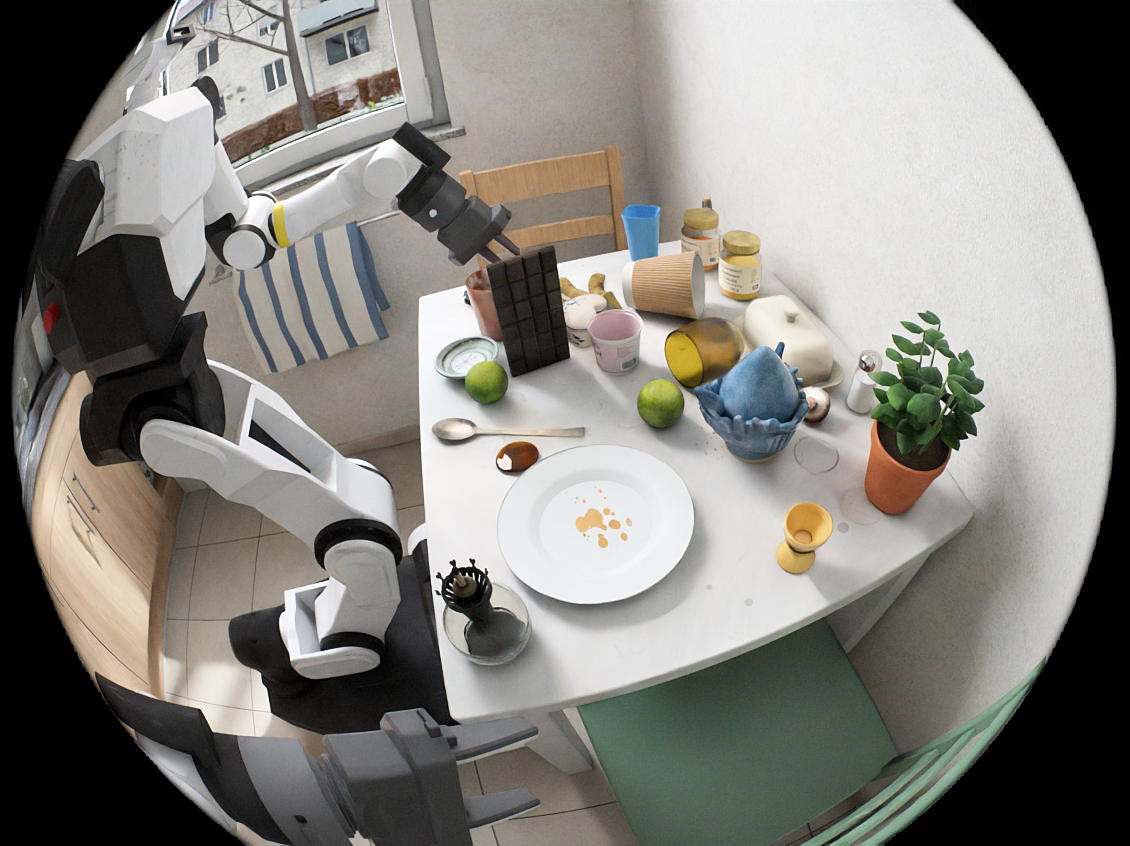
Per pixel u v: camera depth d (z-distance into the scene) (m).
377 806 0.175
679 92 0.994
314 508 0.661
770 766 0.508
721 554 0.492
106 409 0.427
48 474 0.659
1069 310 0.236
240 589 1.325
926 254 0.474
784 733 0.545
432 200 0.712
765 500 0.532
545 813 0.813
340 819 0.156
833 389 0.640
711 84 0.845
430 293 1.457
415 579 1.154
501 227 0.775
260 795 0.130
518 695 0.407
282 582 1.349
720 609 0.446
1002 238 0.328
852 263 0.640
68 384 0.873
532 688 0.411
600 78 1.162
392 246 1.338
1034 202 0.247
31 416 0.757
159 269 0.370
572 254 1.483
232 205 0.624
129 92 0.671
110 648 0.695
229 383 0.627
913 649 0.579
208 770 0.123
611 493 0.563
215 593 1.307
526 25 1.027
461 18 0.977
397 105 1.184
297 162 1.188
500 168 1.156
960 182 0.366
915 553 0.435
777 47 0.590
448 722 0.879
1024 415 0.348
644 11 0.967
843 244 0.647
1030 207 0.258
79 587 0.663
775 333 0.651
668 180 1.246
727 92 0.803
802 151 0.662
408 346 1.547
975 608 0.430
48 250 0.148
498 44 1.048
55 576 0.504
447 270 1.425
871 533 0.470
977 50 0.194
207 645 1.145
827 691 0.578
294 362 1.374
